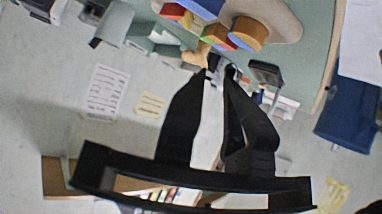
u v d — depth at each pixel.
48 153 0.446
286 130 2.122
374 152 1.203
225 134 0.130
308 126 1.928
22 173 0.372
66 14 0.378
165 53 0.516
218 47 0.278
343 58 0.392
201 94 0.105
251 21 0.173
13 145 0.341
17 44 0.295
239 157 0.102
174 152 0.080
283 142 2.107
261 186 0.081
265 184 0.082
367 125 0.723
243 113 0.107
